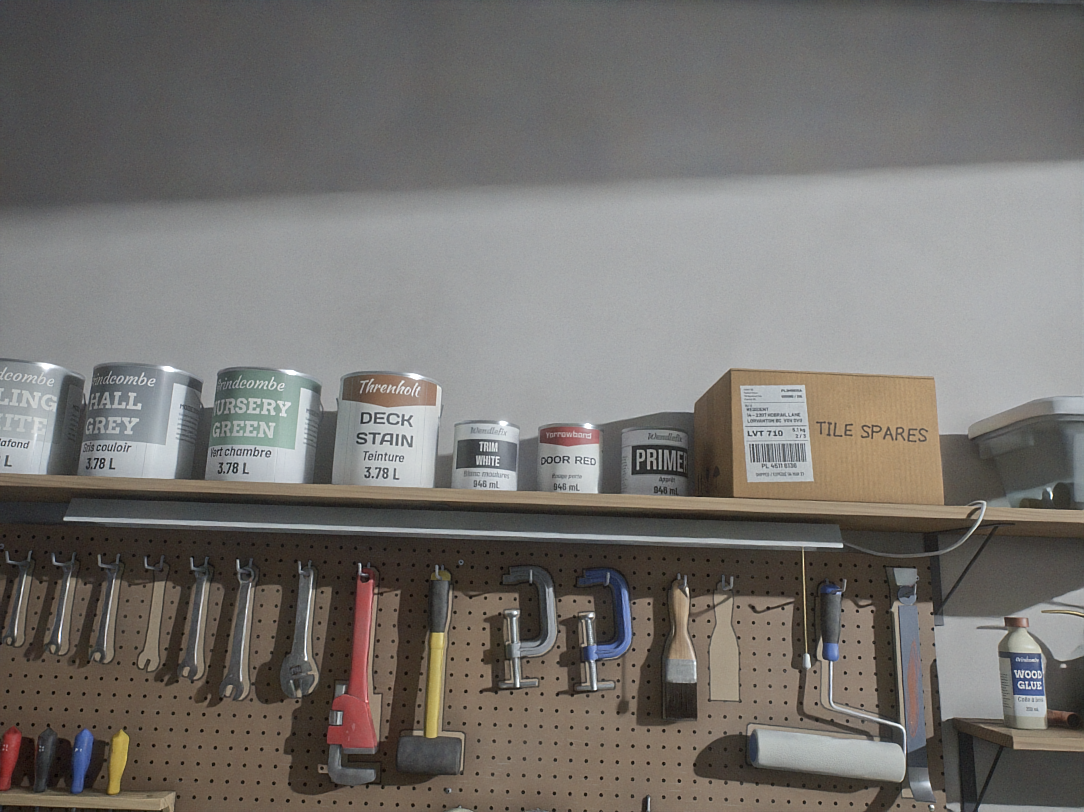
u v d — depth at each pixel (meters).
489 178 1.632
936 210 1.621
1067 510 1.207
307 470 1.344
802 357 1.553
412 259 1.594
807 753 1.300
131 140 1.647
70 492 1.276
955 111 1.669
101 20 1.708
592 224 1.611
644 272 1.590
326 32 1.703
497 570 1.419
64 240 1.600
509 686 1.359
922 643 1.396
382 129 1.655
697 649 1.392
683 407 1.531
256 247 1.598
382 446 1.287
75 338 1.556
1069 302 1.580
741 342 1.560
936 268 1.594
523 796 1.340
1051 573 1.467
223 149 1.644
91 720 1.363
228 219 1.611
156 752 1.353
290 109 1.664
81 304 1.571
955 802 1.383
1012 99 1.675
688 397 1.536
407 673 1.382
